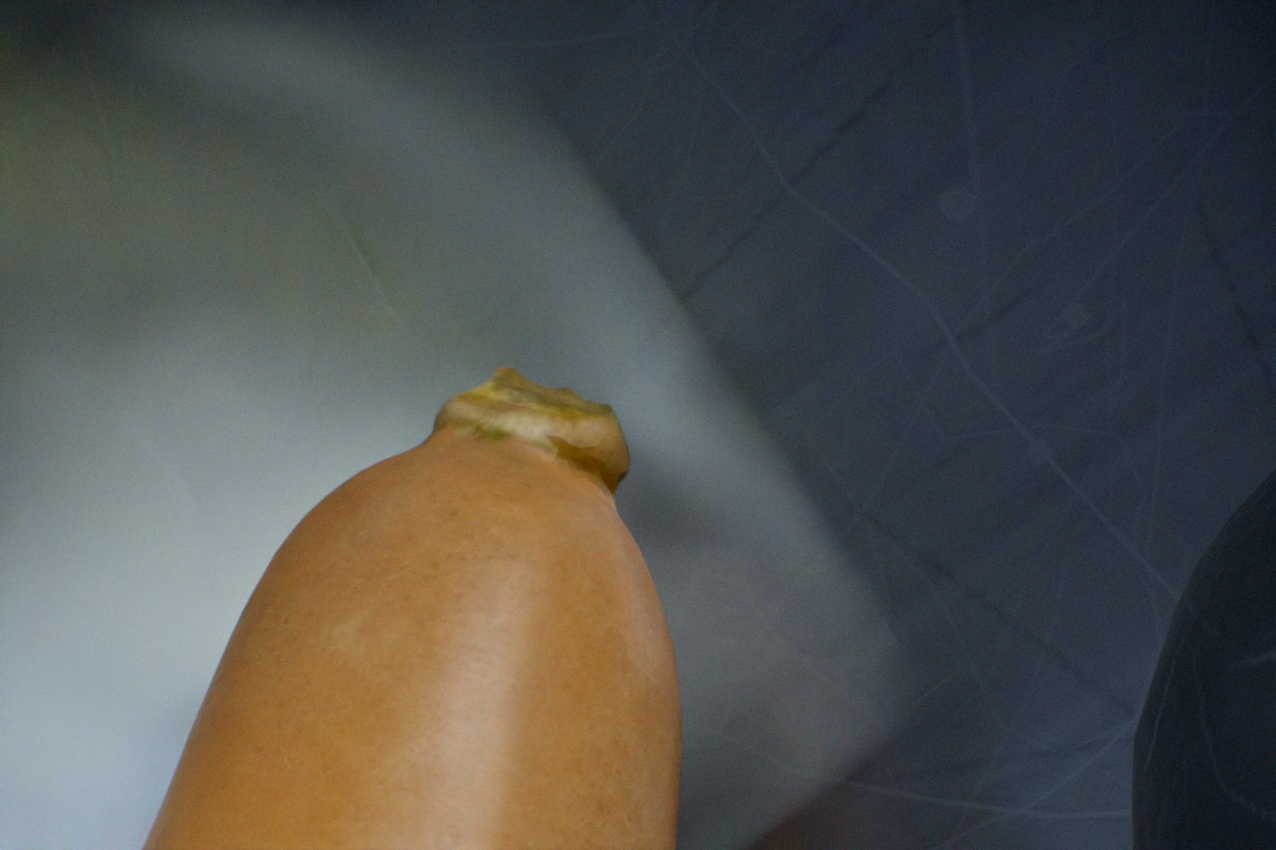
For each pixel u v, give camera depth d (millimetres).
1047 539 262
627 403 273
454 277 278
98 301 286
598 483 257
